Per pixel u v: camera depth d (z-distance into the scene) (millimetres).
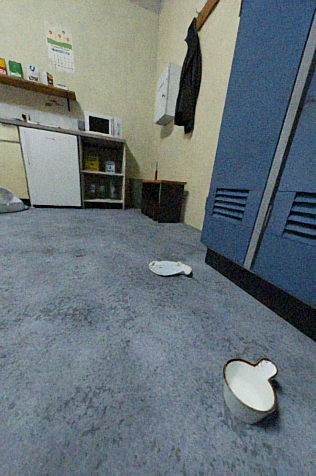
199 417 268
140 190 2518
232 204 618
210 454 232
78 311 466
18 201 1695
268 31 462
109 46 2183
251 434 254
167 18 2029
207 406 283
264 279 520
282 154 439
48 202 1998
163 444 237
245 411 253
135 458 223
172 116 1900
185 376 326
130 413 267
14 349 350
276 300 516
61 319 435
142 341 392
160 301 534
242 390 305
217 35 1255
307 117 386
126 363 341
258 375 301
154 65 2409
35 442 230
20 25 1881
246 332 441
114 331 412
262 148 491
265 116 479
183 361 354
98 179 2662
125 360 346
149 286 610
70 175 1980
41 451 223
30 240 958
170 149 2079
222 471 218
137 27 2212
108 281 620
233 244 607
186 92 1470
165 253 929
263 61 479
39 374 309
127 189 2861
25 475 204
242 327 457
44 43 1986
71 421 252
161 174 2382
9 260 714
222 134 639
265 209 488
